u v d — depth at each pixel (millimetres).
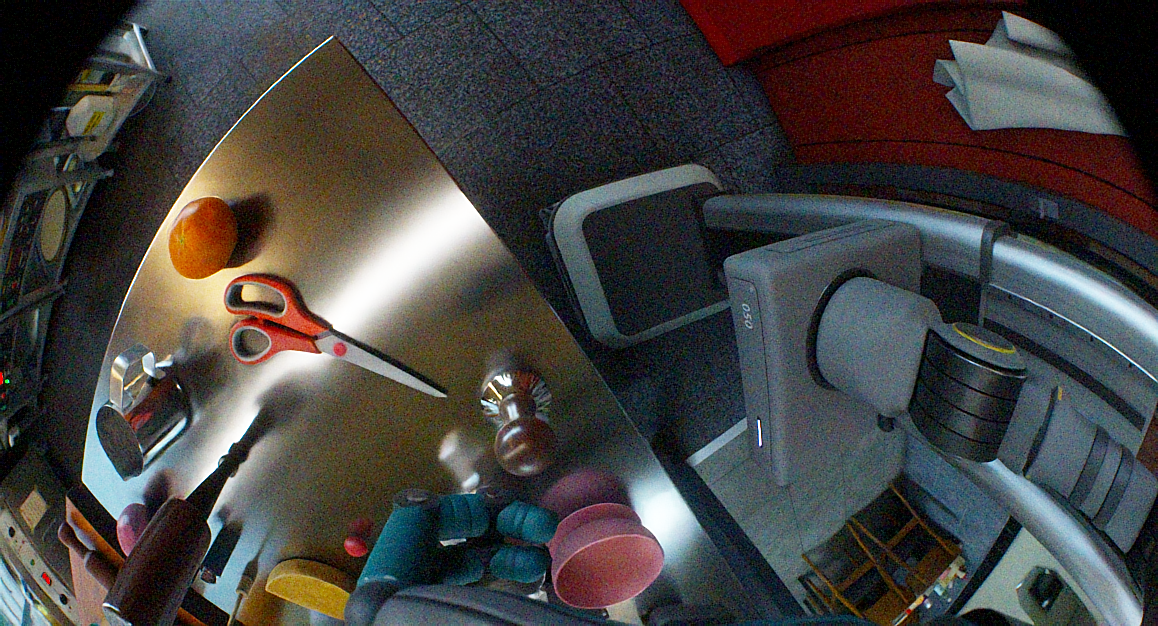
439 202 226
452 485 346
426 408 302
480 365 296
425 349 278
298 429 278
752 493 1752
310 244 212
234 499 288
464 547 107
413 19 531
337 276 231
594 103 801
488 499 109
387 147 194
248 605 361
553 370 314
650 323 922
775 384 363
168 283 174
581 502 394
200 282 189
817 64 571
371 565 67
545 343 301
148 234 541
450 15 554
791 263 294
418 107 700
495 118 772
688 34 699
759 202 596
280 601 370
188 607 337
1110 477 66
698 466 1557
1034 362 207
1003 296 223
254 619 377
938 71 263
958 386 193
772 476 450
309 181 188
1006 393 160
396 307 256
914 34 247
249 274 204
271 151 163
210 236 148
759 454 462
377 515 342
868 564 1991
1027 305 192
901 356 254
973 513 1515
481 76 693
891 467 2110
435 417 308
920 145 506
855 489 2071
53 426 525
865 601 2327
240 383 241
